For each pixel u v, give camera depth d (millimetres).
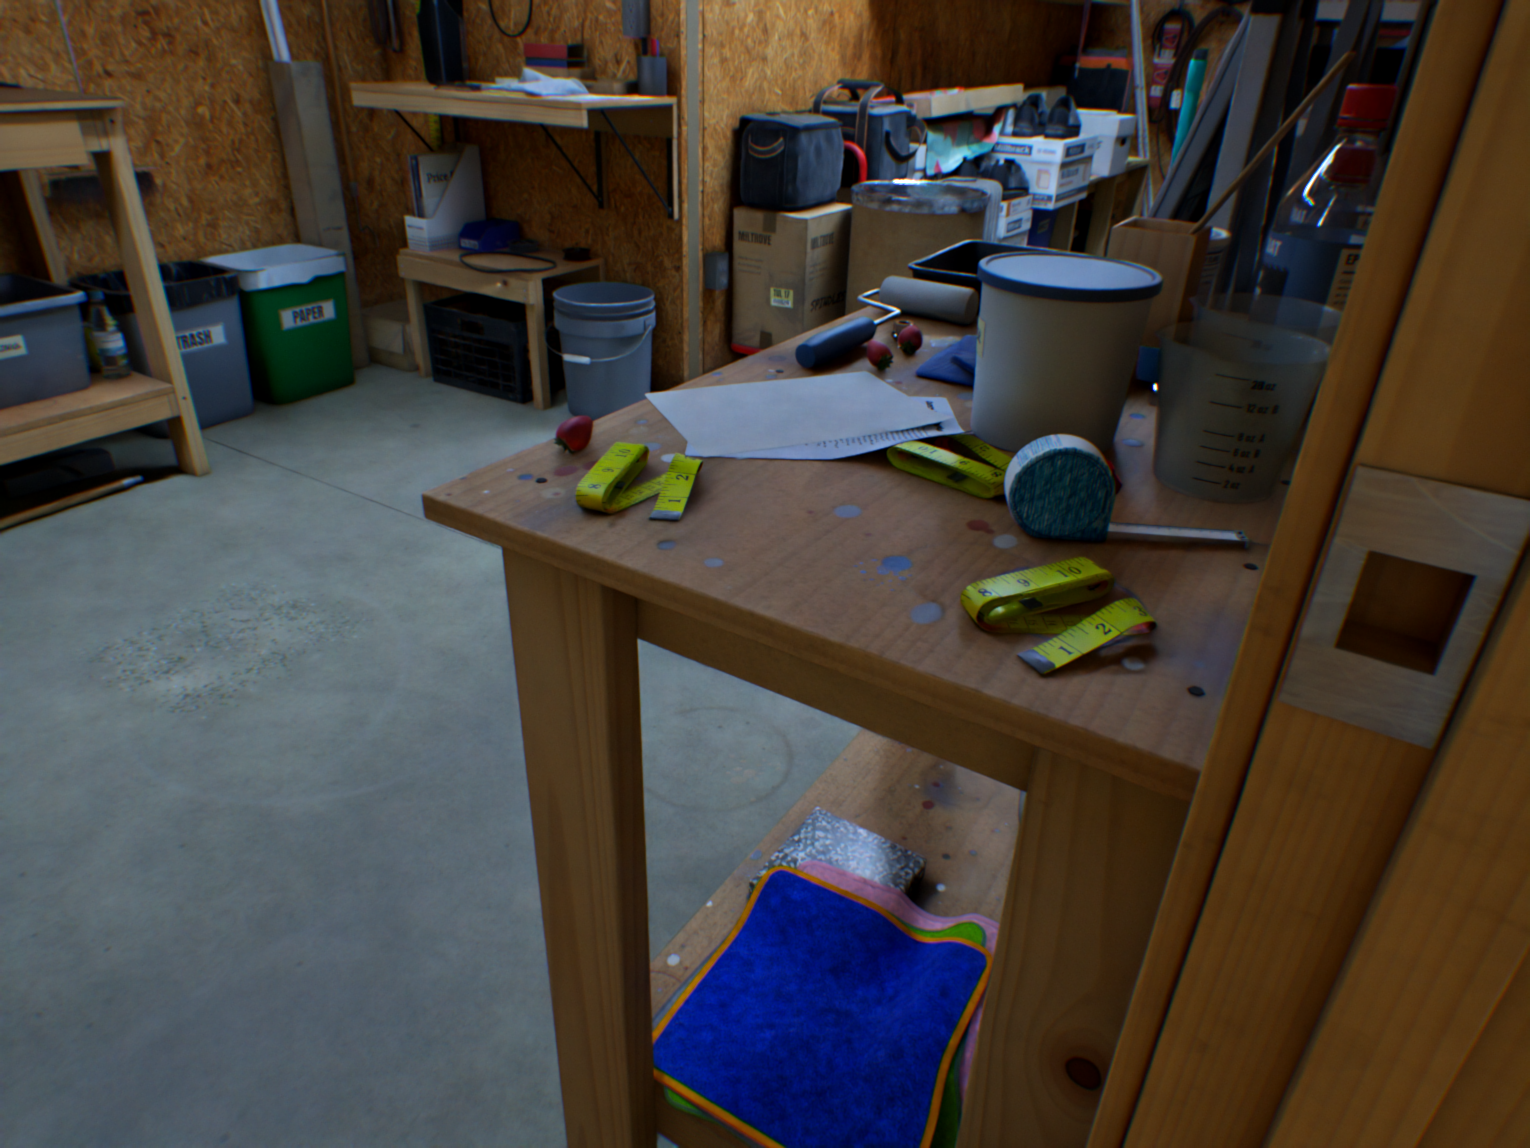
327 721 1706
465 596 2090
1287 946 293
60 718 1692
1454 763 237
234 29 2895
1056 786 503
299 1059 1152
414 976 1257
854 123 3211
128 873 1393
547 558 597
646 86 2717
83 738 1648
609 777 711
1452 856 246
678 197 2915
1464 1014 260
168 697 1753
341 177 3308
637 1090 896
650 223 3006
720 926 1090
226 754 1623
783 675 630
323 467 2667
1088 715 450
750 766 1634
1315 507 247
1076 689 468
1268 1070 314
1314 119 1061
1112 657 493
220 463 2670
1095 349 680
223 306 2816
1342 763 263
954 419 790
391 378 3343
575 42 2899
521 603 686
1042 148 3779
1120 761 437
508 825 1498
